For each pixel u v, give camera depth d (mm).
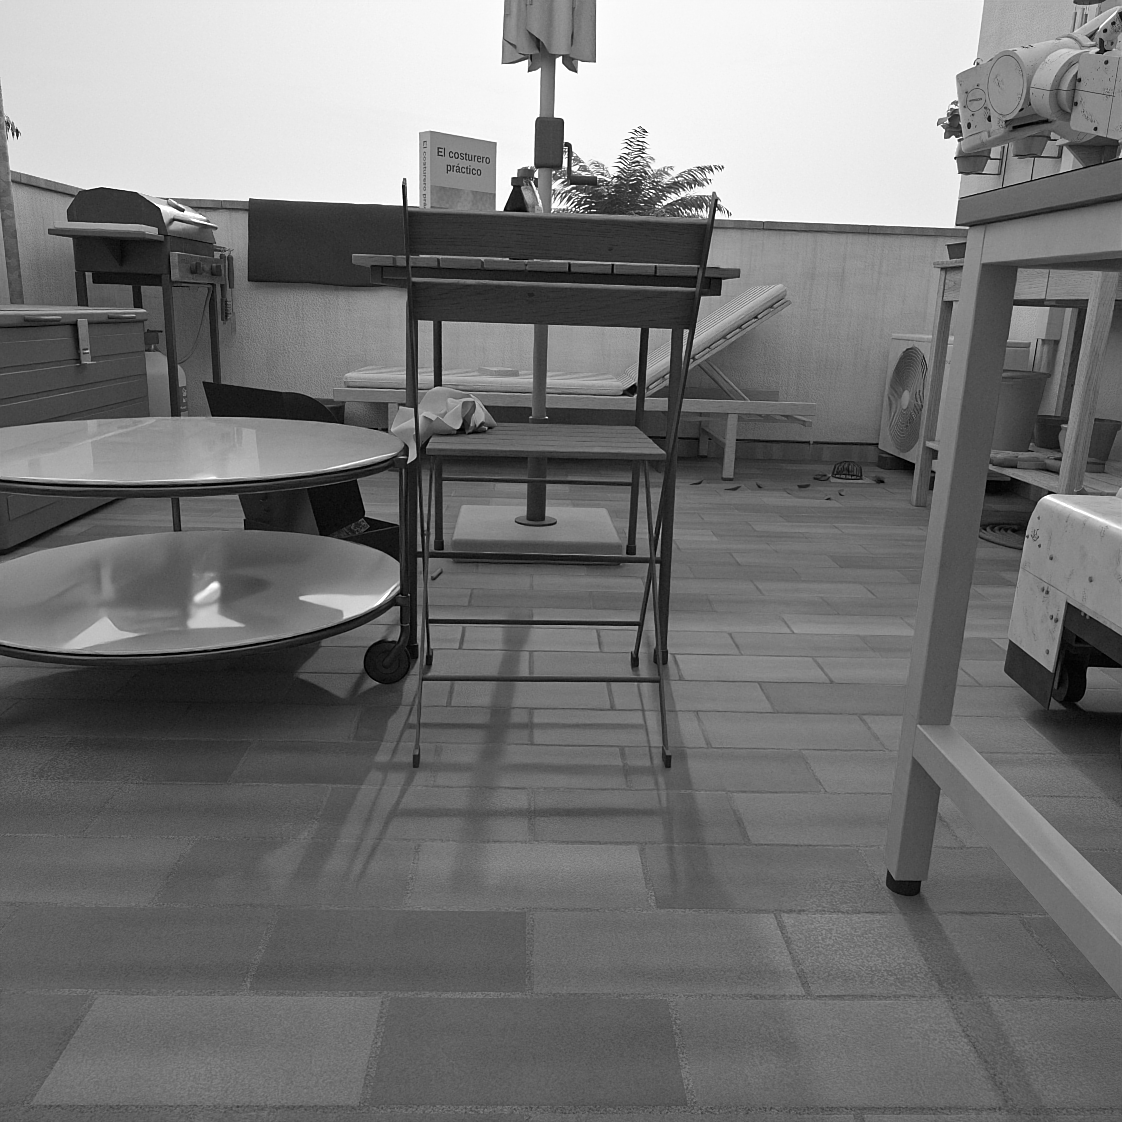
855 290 4332
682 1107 823
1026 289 2742
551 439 1550
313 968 978
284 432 1802
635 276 1675
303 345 4320
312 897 1093
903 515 3326
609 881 1144
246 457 1510
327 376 4358
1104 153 3197
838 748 1517
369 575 1759
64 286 3778
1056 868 802
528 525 2675
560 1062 867
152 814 1255
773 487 3774
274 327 4296
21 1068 840
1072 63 1069
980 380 981
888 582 2478
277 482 1375
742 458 4496
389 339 4325
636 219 1249
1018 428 3158
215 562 1809
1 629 1416
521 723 1567
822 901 1119
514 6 2377
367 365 4351
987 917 1100
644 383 2508
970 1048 901
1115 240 733
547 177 2479
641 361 2488
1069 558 1527
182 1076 837
